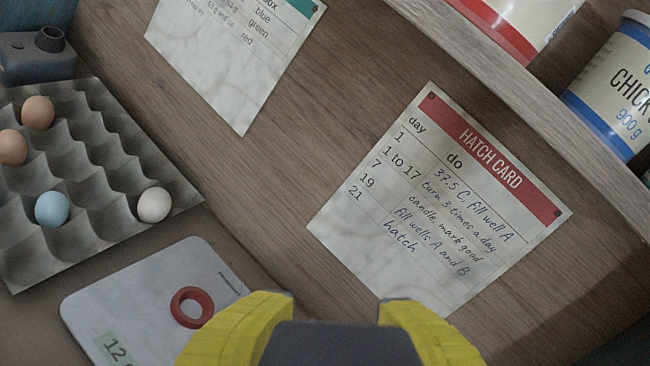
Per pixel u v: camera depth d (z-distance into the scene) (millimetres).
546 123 187
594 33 340
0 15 526
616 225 367
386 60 436
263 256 575
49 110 468
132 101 625
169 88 582
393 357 71
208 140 570
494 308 445
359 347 75
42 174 433
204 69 542
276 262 568
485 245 432
